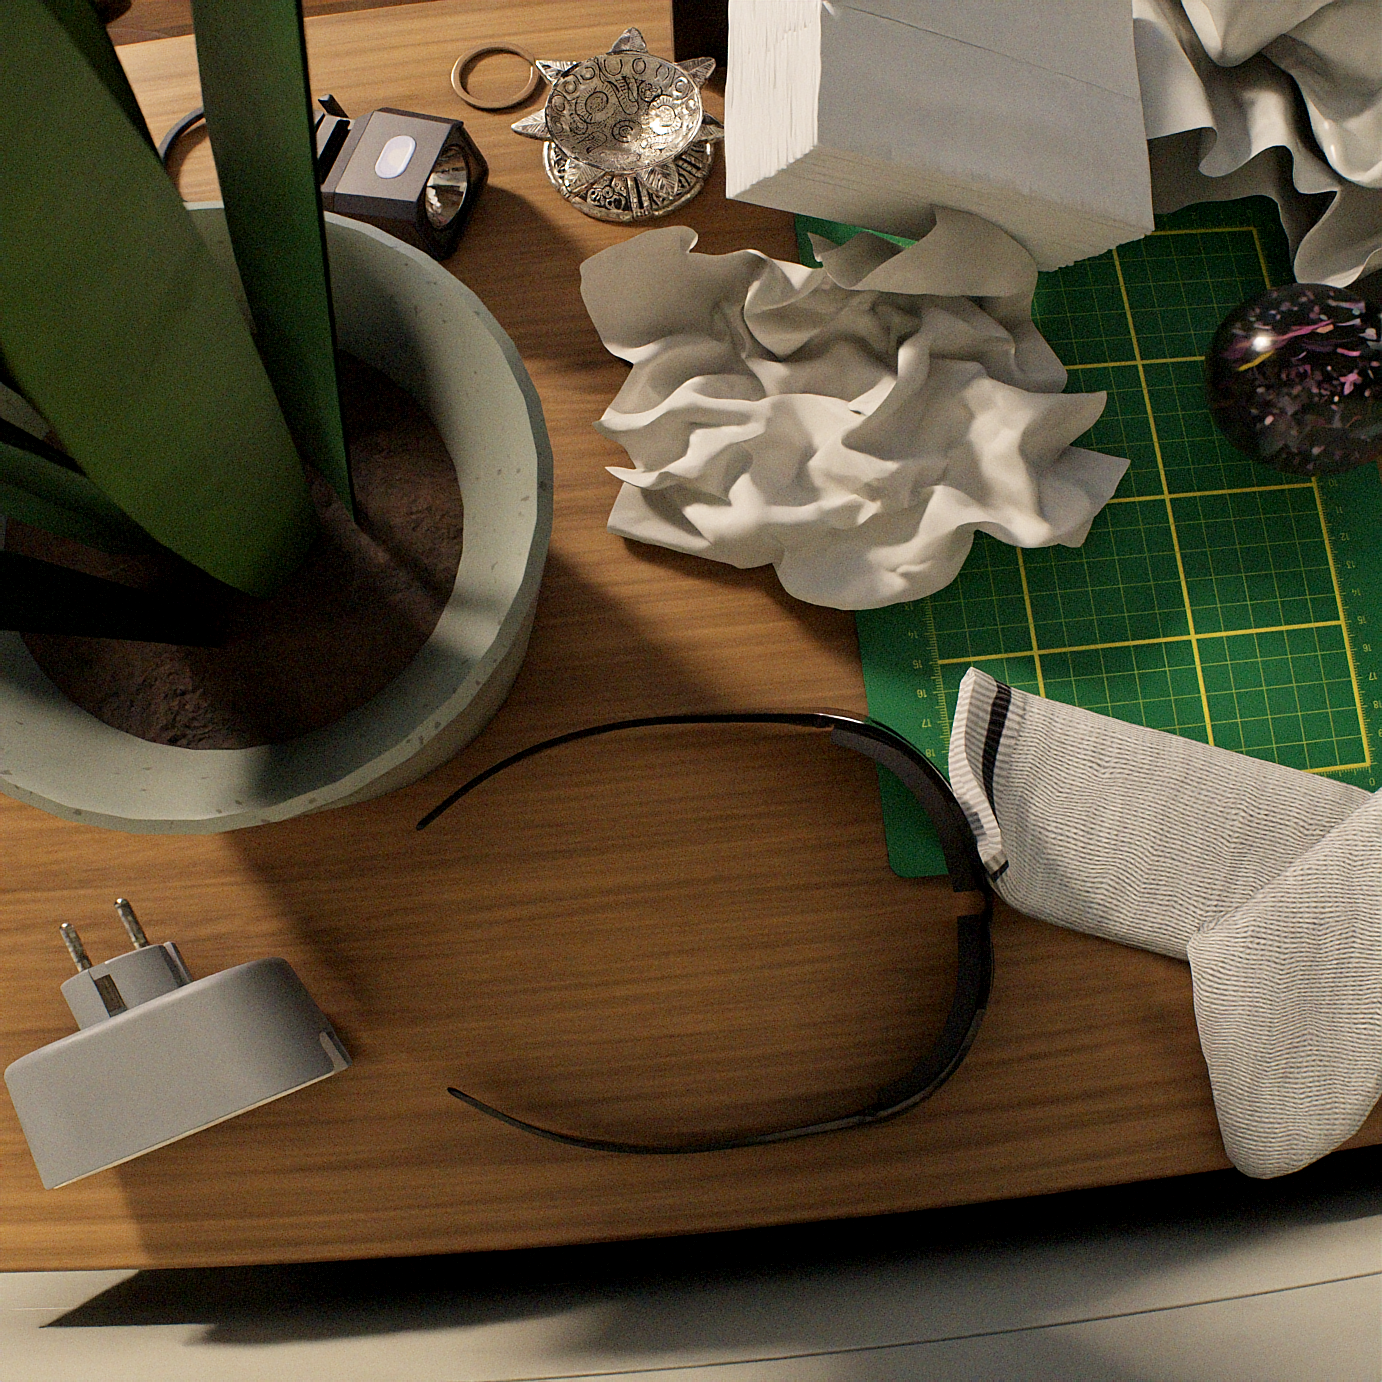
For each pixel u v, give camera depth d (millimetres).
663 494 515
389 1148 483
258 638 403
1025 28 469
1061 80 473
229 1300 523
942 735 501
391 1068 488
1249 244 529
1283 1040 458
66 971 494
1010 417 482
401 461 411
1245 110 515
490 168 540
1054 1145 480
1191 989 488
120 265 192
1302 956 462
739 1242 564
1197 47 538
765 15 461
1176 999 488
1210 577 509
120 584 388
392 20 552
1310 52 512
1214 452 516
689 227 535
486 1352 429
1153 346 523
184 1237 479
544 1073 487
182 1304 519
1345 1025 461
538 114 509
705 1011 490
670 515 513
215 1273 574
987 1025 487
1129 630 506
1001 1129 482
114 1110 434
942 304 498
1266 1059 458
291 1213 480
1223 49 499
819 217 488
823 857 497
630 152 519
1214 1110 481
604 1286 507
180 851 500
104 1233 479
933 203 469
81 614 328
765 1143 475
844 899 495
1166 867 486
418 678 386
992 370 509
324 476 408
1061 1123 482
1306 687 502
